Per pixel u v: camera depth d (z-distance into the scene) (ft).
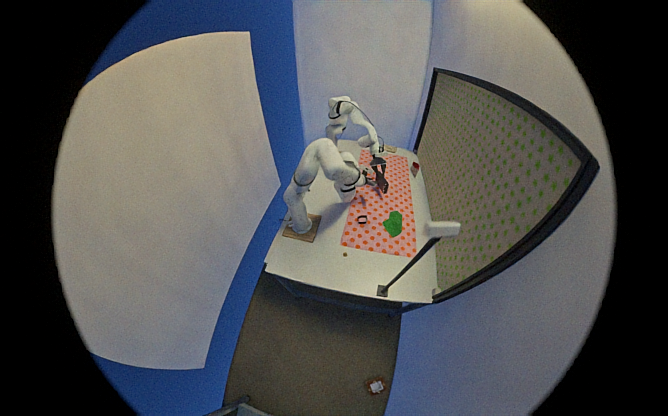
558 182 0.508
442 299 2.110
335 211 3.684
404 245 3.127
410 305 3.160
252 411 1.899
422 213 3.640
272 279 5.295
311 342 4.035
